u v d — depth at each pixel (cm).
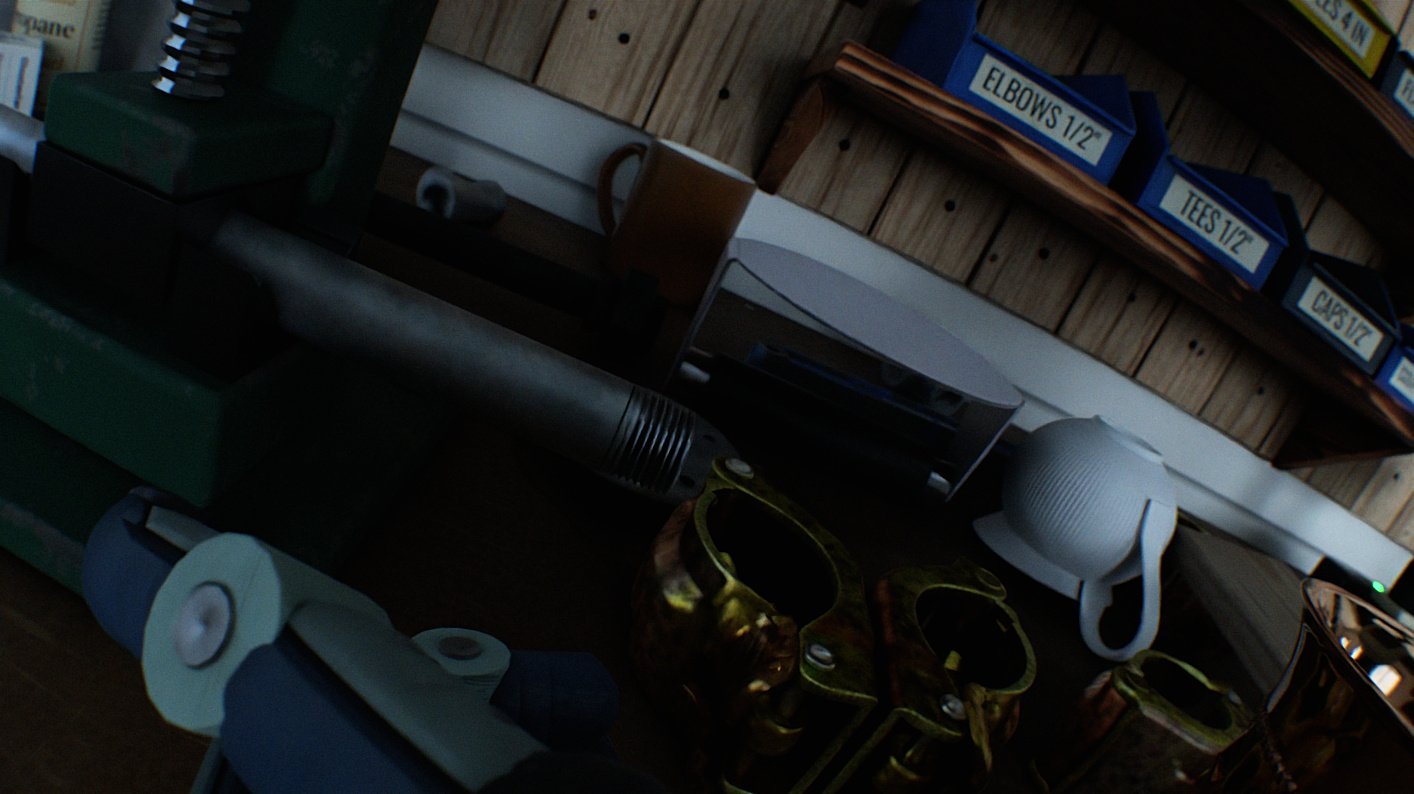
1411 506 65.4
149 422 13.4
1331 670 7.7
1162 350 60.0
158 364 13.2
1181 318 58.8
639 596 17.7
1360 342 40.5
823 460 34.8
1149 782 18.3
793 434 34.2
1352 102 35.8
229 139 13.5
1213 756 17.5
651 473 16.1
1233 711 20.1
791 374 43.6
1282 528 68.8
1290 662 9.5
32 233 12.9
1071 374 63.2
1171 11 41.3
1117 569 30.7
